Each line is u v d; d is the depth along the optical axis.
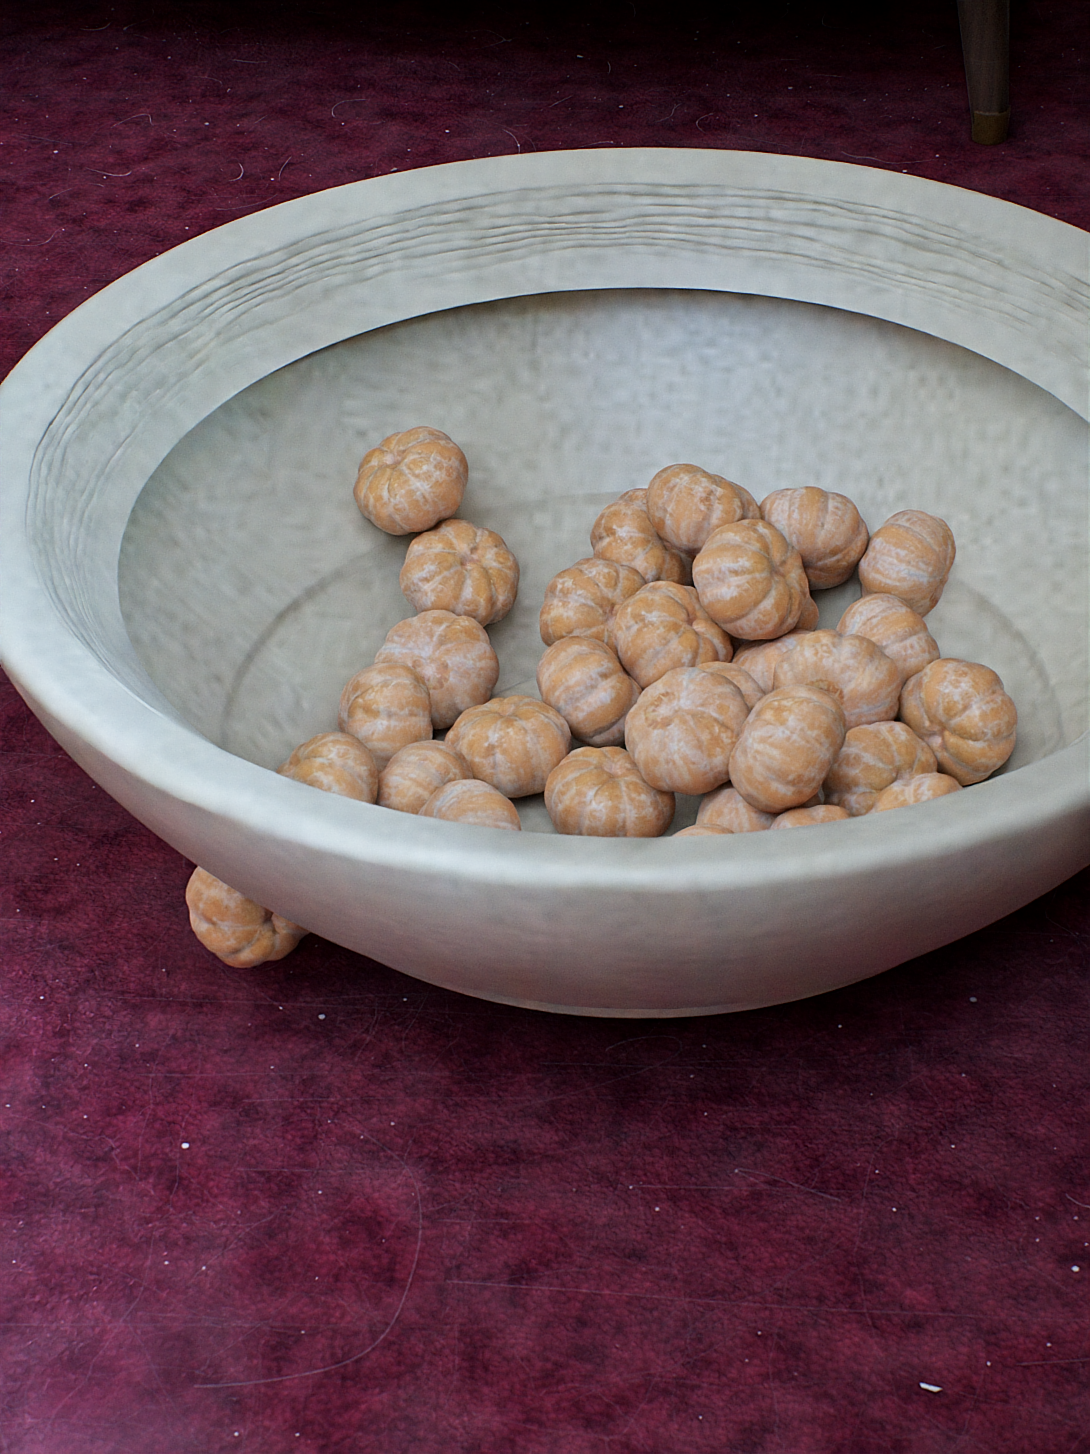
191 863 1.363
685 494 1.418
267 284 1.434
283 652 1.429
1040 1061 1.243
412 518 1.442
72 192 1.933
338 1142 1.213
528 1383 1.107
